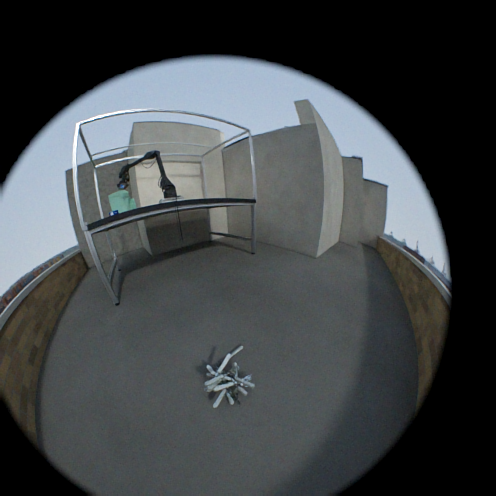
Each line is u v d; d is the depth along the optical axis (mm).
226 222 2863
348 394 323
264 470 183
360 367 398
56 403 269
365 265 1440
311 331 689
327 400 349
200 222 2520
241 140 1524
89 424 274
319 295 960
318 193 1172
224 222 2834
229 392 478
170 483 144
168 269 1665
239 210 2457
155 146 1316
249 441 302
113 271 1335
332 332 643
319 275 1239
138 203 1898
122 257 2686
